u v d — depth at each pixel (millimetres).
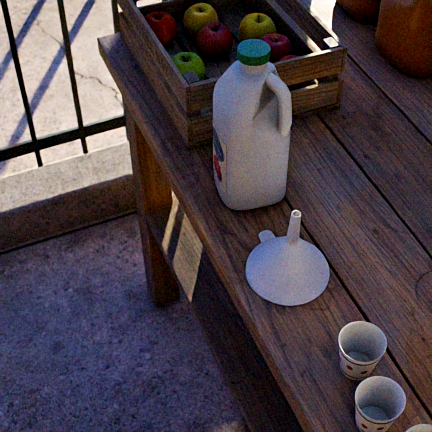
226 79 954
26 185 2034
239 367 1374
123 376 1766
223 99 957
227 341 1414
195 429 1670
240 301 968
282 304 958
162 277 1837
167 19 1311
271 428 1286
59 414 1691
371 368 856
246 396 1331
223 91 959
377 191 1104
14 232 2018
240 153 986
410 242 1033
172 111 1184
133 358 1802
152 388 1744
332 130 1201
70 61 1791
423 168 1139
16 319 1878
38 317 1883
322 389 873
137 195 1667
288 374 887
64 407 1704
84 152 2014
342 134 1193
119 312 1897
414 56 1266
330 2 1482
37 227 2042
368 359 896
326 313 950
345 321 941
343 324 938
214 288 1502
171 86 1144
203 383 1755
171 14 1391
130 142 1557
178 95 1121
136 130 1472
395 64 1313
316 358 903
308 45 1268
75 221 2088
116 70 1315
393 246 1028
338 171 1133
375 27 1418
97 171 2072
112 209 2117
